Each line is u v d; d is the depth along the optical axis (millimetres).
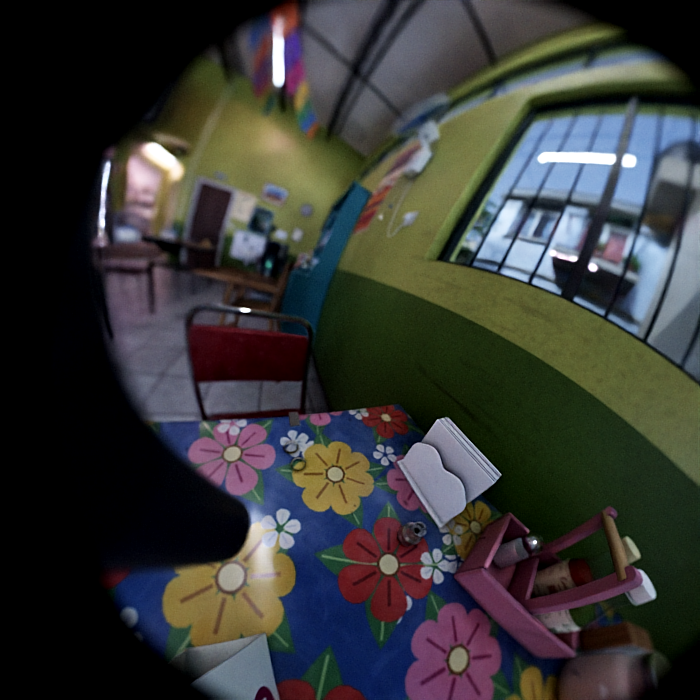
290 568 69
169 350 458
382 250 761
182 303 784
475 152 382
